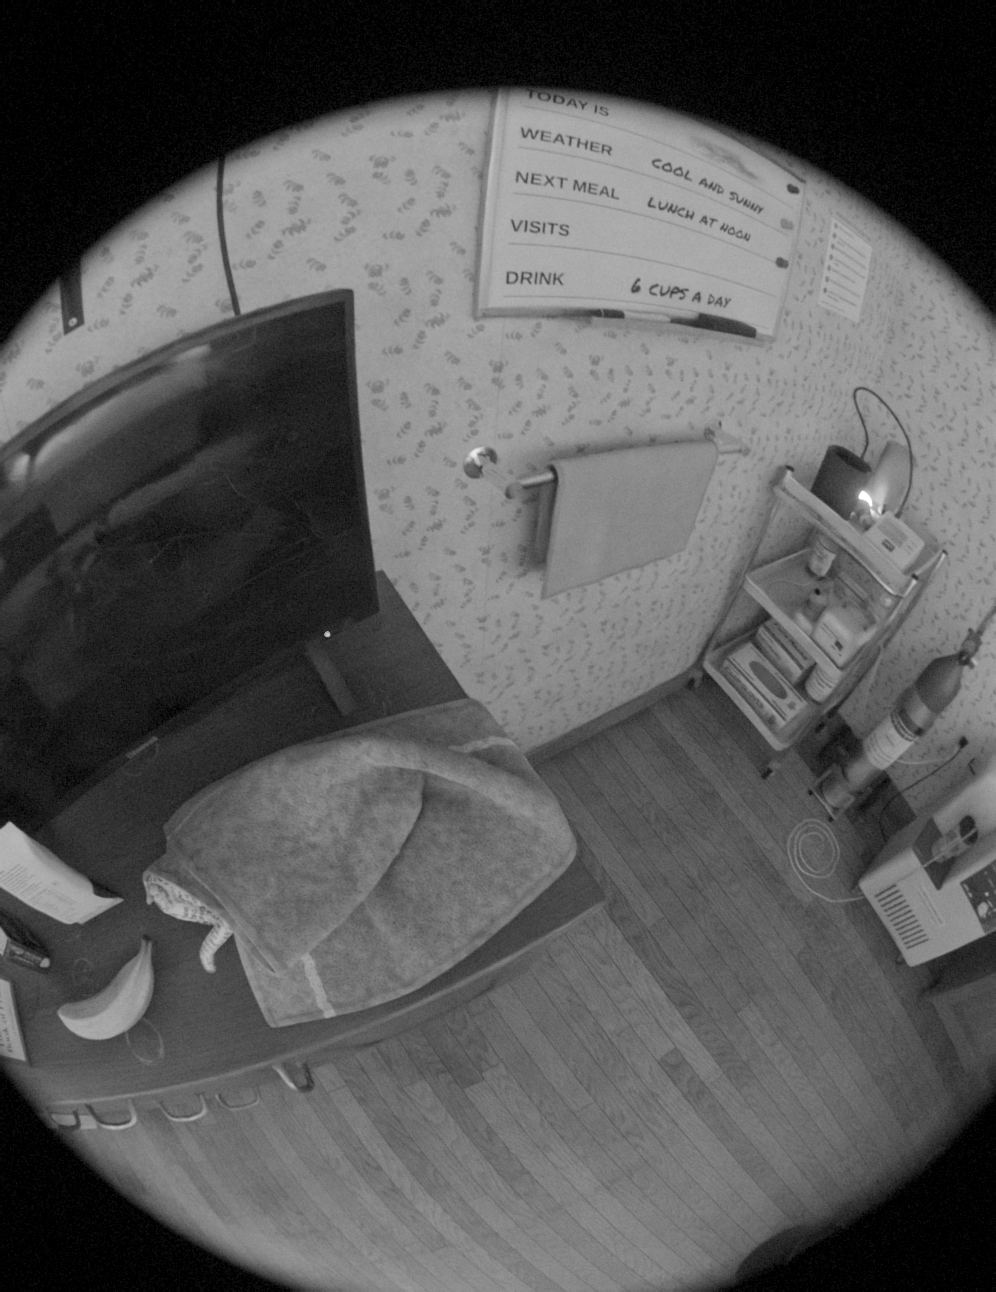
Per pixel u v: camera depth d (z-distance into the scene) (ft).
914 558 2.585
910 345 2.155
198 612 1.184
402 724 1.587
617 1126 2.778
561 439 2.045
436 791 1.463
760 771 4.647
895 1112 2.398
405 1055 3.070
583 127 0.699
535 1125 2.788
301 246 0.870
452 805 1.429
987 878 2.309
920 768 3.947
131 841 1.273
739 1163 2.442
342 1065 2.954
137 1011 0.907
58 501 0.672
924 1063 2.672
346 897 1.192
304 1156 2.393
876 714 4.336
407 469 1.790
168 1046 0.929
